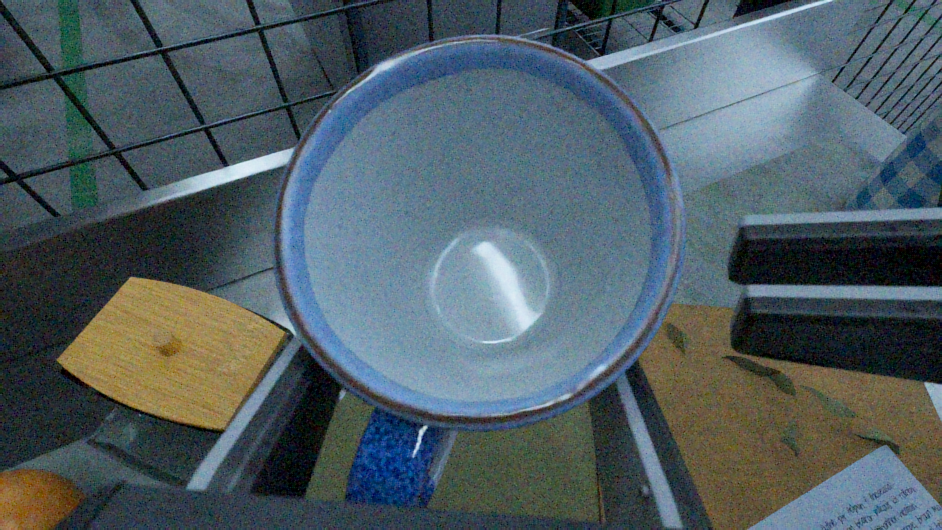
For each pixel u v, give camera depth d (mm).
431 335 169
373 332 131
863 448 293
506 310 185
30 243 258
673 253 105
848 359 113
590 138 130
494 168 163
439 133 146
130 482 276
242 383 235
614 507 104
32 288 279
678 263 105
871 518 272
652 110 421
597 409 125
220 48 1988
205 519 62
